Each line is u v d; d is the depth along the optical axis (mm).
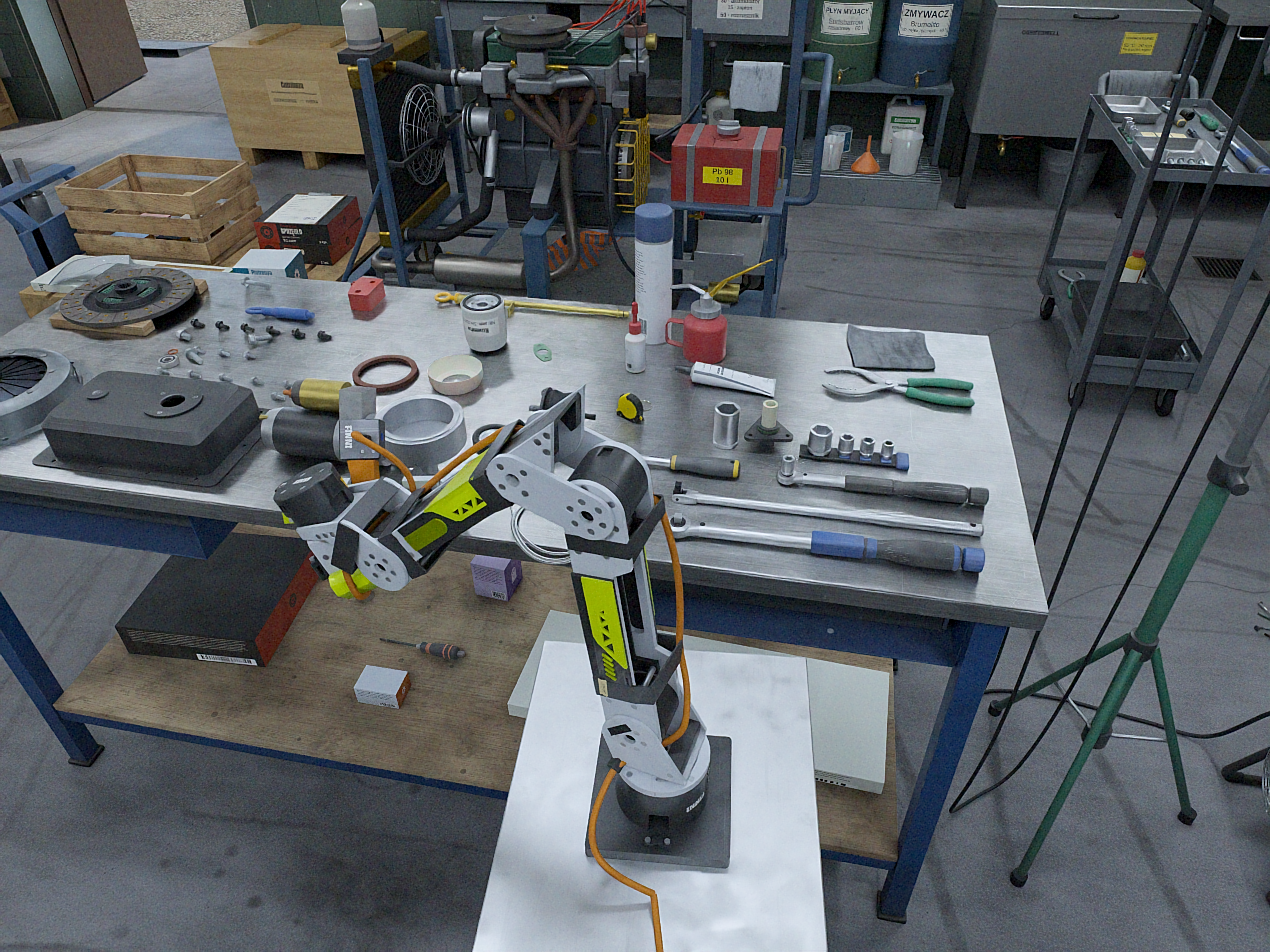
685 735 862
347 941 1614
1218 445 2779
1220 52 3751
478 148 3081
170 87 6313
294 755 1722
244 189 3741
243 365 1568
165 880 1709
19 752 1941
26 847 1766
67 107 5743
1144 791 1833
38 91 5634
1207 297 3571
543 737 985
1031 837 1757
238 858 1742
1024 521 1213
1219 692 2029
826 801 1603
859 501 1251
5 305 3644
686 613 1322
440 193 3451
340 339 1638
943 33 4098
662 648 827
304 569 2001
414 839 1769
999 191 4519
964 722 1273
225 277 1853
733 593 1318
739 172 2708
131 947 1610
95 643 2188
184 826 1798
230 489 1290
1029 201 4407
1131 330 2950
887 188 4314
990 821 1785
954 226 4171
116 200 3495
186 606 1889
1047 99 3968
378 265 3199
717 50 4686
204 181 3829
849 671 1792
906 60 4183
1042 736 1761
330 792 1855
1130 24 3736
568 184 2940
